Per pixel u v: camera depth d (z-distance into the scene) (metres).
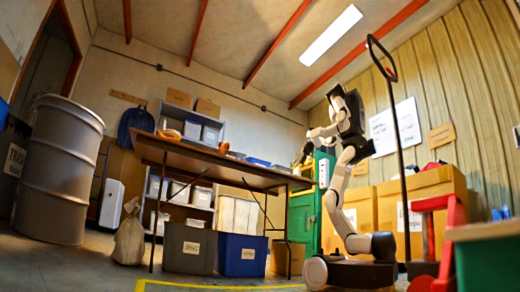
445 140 2.203
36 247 0.847
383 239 1.276
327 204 1.638
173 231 1.464
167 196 3.354
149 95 3.523
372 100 3.536
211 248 1.580
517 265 0.207
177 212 3.382
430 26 2.541
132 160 3.178
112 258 1.222
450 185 1.568
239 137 4.254
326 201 1.651
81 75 2.950
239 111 4.378
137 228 1.359
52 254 0.871
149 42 3.648
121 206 2.836
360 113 1.624
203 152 1.540
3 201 1.012
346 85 4.203
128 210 1.367
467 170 1.898
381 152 3.166
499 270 0.239
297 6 2.863
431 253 0.677
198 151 1.532
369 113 3.564
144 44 3.637
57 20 2.466
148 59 3.628
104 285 0.781
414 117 2.683
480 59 1.816
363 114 1.699
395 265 1.202
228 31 3.379
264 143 4.519
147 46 3.661
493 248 0.259
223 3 2.906
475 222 1.705
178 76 3.868
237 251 1.671
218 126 3.781
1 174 0.997
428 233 0.705
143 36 3.516
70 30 2.302
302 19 3.035
